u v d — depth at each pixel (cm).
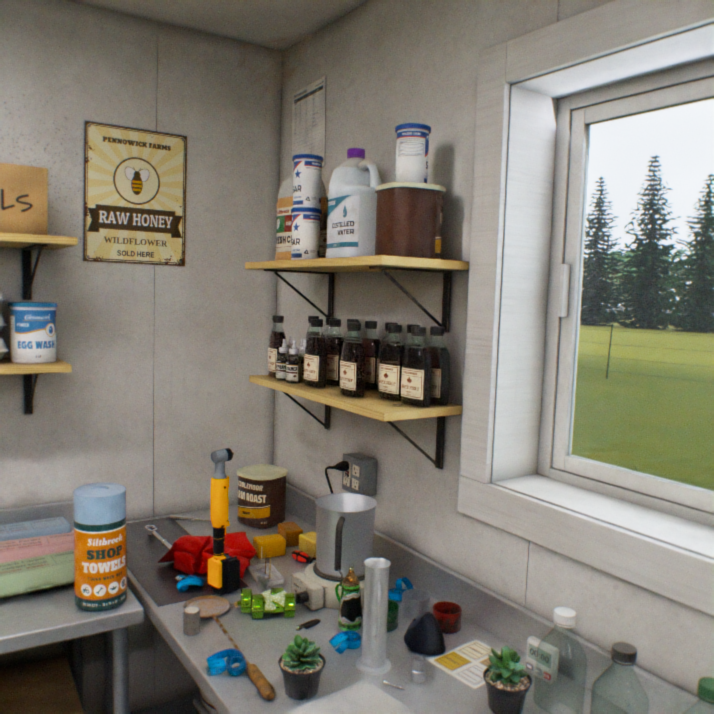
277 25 211.6
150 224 215.7
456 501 165.5
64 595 164.6
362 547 165.3
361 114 195.7
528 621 144.0
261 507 217.0
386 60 185.0
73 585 170.4
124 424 217.5
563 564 138.5
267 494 217.2
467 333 158.5
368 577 135.0
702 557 112.7
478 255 154.8
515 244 152.2
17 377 198.8
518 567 148.9
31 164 195.3
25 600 160.9
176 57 215.3
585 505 139.0
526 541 146.8
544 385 161.1
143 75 210.2
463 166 160.7
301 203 180.6
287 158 233.9
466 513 160.1
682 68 129.9
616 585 127.9
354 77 198.3
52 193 199.2
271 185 237.8
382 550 188.5
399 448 184.3
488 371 153.0
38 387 202.2
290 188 196.5
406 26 177.3
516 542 149.3
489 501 153.6
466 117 159.3
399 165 157.6
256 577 169.2
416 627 146.2
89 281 207.4
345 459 197.5
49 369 181.1
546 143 154.7
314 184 180.7
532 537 143.1
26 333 183.2
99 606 156.8
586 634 133.9
